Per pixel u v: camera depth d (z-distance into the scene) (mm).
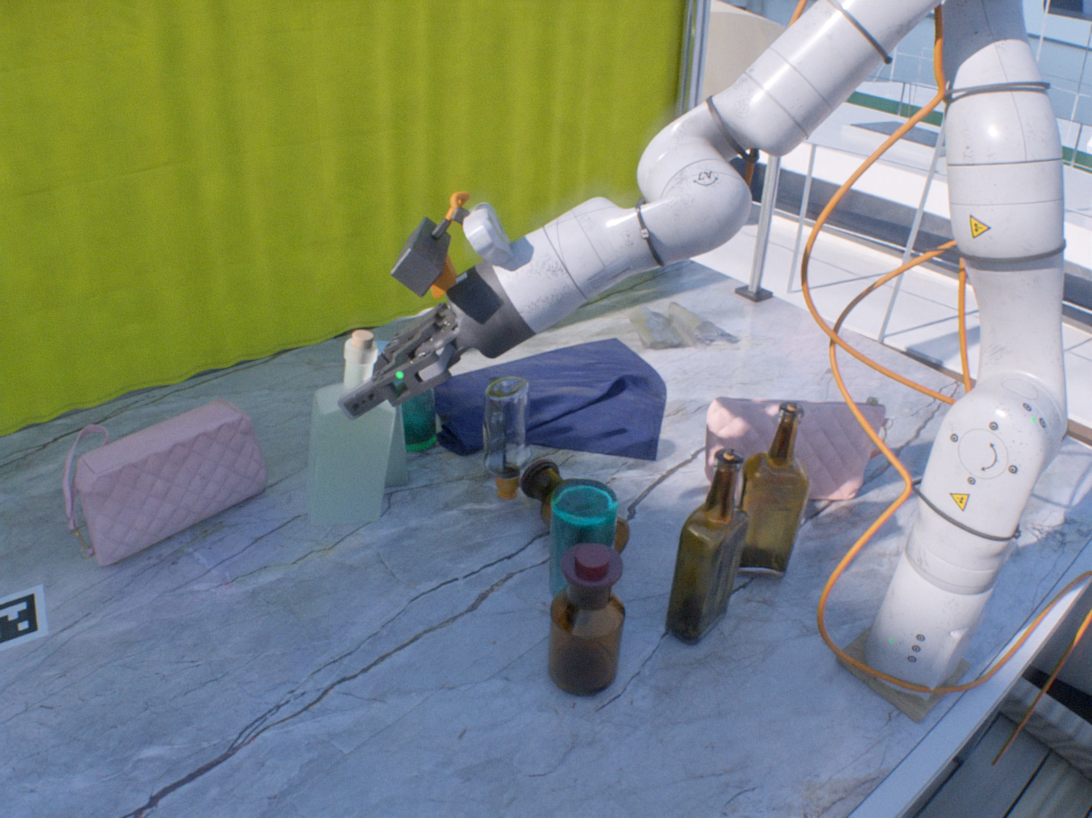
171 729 646
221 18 983
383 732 663
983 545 586
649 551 888
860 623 791
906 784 621
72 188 967
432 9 1177
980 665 735
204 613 774
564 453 1056
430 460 1032
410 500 956
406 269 538
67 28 863
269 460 1018
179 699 676
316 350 1300
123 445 792
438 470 1013
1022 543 905
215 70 1018
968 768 1427
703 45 1495
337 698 693
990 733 1500
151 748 626
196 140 1043
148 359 1155
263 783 608
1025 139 475
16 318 990
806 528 929
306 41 1076
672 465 1039
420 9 1162
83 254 1019
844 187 573
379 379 583
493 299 581
